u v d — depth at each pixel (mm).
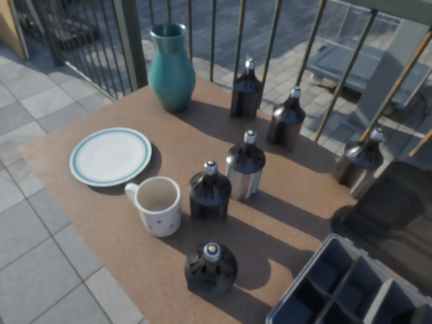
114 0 1118
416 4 477
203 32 2815
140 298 454
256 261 503
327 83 2255
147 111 781
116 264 490
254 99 730
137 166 630
